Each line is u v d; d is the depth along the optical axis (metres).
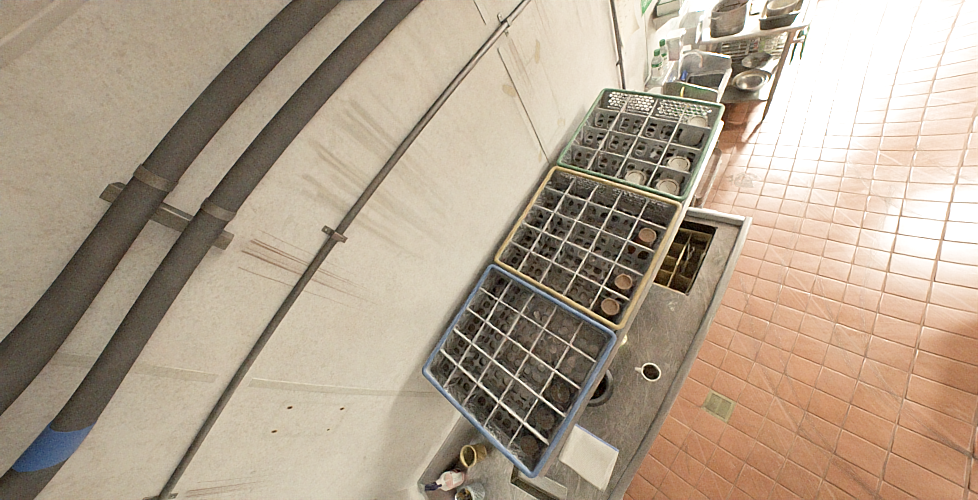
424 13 0.544
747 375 1.452
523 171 0.976
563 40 0.880
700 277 1.204
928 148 1.367
